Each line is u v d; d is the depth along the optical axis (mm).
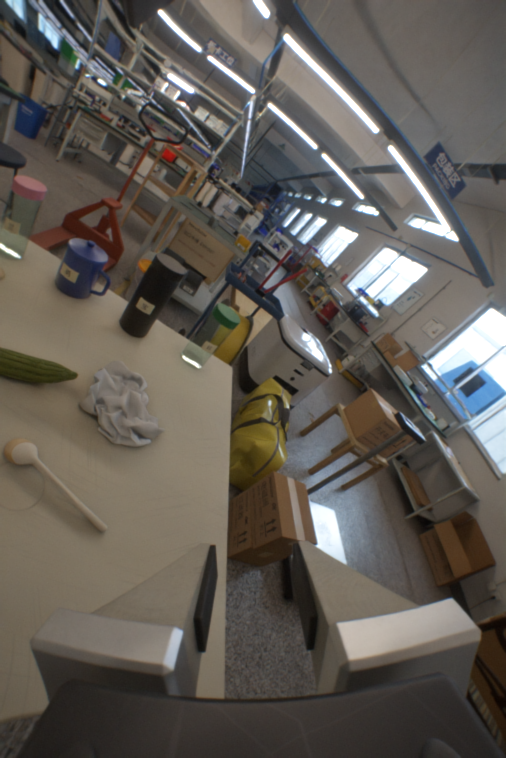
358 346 5824
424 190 2367
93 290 536
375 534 2119
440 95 2881
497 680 643
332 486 2171
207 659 263
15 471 270
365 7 2637
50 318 446
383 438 1915
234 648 888
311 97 5210
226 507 446
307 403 2941
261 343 2245
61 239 1730
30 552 230
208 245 3021
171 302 2393
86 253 473
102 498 324
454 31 2218
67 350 431
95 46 2497
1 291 400
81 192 2691
